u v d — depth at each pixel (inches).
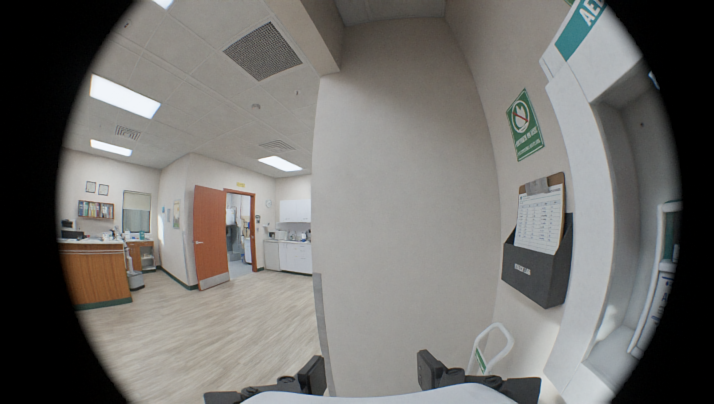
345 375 28.53
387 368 27.01
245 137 97.89
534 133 14.45
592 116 2.81
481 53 21.00
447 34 29.42
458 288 26.11
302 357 55.36
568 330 3.51
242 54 37.31
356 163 31.31
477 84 26.78
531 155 15.96
